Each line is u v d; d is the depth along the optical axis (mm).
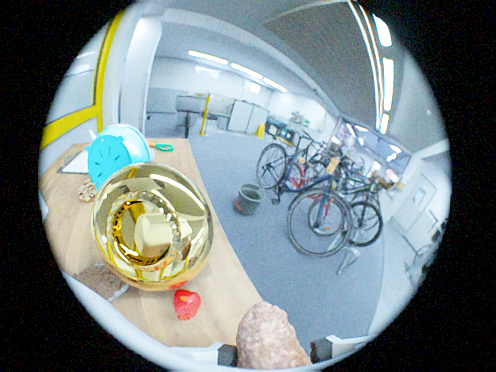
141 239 91
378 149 6313
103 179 144
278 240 1171
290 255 1038
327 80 1709
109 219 71
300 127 5716
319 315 507
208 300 123
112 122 623
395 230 2025
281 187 1481
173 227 103
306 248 1047
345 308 514
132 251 82
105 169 143
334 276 854
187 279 108
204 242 129
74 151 203
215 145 2889
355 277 820
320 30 575
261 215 1423
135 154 174
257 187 1452
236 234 1111
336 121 4129
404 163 3176
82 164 191
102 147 130
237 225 1206
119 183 93
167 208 108
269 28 860
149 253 91
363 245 1076
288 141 6022
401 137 1667
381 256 1101
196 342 60
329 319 454
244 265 864
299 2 360
